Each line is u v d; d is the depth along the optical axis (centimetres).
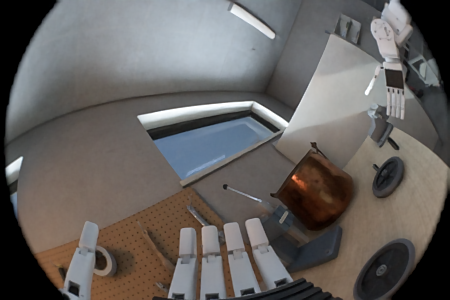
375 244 14.3
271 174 97.9
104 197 45.9
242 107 216.2
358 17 109.1
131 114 100.1
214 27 131.2
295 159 117.5
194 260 8.4
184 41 121.8
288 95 289.0
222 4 110.8
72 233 24.0
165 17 87.5
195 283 6.3
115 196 49.3
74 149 52.9
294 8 181.3
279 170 104.5
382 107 36.2
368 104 64.8
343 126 83.4
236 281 5.9
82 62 57.9
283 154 124.1
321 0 143.2
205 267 7.4
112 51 75.5
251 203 73.6
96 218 36.7
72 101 68.1
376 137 41.7
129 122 91.8
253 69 239.3
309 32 204.1
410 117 37.8
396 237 8.8
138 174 63.8
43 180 26.1
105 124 80.3
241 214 66.4
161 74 130.8
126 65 95.3
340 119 83.7
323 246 32.9
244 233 58.2
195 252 9.3
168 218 50.9
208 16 114.9
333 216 41.9
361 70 60.4
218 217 59.1
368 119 67.7
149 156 75.7
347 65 66.8
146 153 76.5
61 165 40.7
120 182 55.8
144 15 72.4
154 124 120.3
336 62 71.8
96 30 49.6
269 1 140.2
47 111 45.8
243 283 5.7
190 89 174.2
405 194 13.1
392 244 7.9
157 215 50.0
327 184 47.0
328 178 48.0
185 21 104.2
